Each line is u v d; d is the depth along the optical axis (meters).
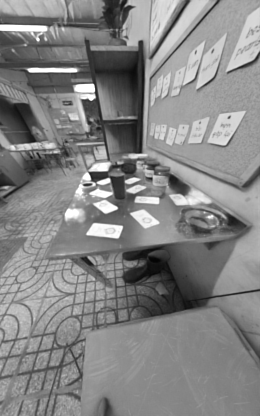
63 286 0.835
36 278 0.887
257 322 0.303
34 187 2.357
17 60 3.134
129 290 0.800
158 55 0.554
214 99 0.304
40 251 1.087
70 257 0.284
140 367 0.249
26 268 0.955
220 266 0.394
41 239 1.208
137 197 0.484
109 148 1.286
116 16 0.637
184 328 0.294
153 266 0.685
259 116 0.222
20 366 0.555
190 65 0.361
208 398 0.218
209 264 0.447
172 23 0.421
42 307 0.739
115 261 0.979
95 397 0.222
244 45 0.225
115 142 1.248
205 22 0.294
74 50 2.908
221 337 0.280
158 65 0.536
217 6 0.261
